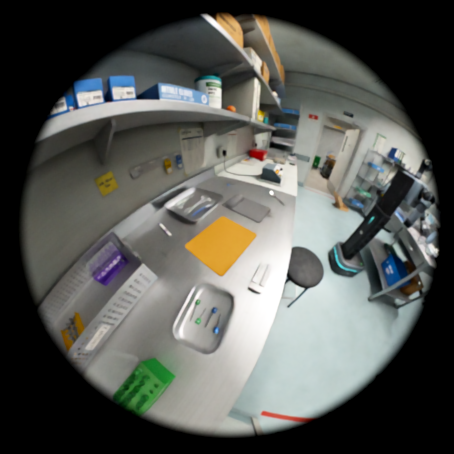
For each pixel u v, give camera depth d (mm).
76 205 233
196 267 373
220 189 769
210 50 214
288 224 535
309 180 3623
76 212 238
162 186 580
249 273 363
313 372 485
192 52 214
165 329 228
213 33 121
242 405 356
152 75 236
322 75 1082
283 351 685
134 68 165
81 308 192
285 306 996
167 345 199
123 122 184
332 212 2232
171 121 410
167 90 193
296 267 679
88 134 140
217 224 520
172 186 643
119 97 123
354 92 966
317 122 1900
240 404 364
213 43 173
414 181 302
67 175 176
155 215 566
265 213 581
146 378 97
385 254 1006
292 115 1788
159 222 527
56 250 179
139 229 489
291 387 429
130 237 450
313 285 590
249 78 451
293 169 1258
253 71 388
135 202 467
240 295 312
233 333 236
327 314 865
